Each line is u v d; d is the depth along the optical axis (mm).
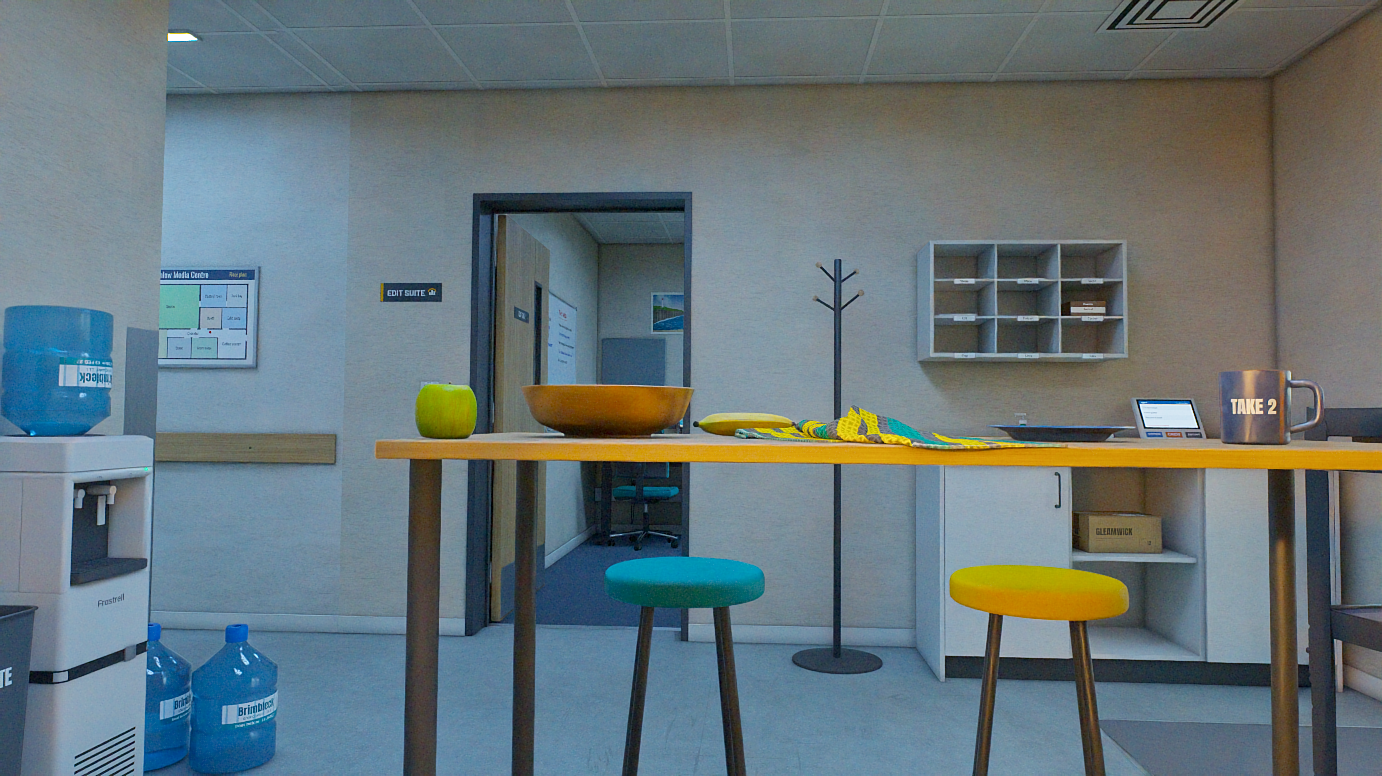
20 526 2113
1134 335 4071
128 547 2384
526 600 1546
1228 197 4068
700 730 2959
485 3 3415
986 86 4158
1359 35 3485
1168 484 3771
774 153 4210
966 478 3561
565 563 6319
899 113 4179
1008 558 3538
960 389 4112
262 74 4146
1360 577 3461
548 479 6191
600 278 8096
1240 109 4080
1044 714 3150
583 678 3537
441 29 3648
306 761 2665
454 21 3573
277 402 4319
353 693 3322
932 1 3368
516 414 4774
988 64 3959
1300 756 2761
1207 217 4070
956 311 4120
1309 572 1733
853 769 2640
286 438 4287
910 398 4125
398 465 4268
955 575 1796
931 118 4169
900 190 4165
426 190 4312
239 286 4339
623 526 7983
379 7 3456
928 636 3775
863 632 4086
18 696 1932
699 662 3784
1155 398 3956
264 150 4373
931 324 3833
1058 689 3445
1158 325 4066
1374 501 3385
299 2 3420
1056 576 1785
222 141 4389
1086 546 3655
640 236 7772
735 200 4213
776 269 4188
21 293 2405
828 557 4121
